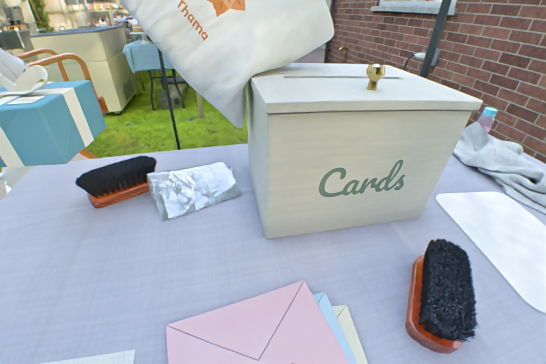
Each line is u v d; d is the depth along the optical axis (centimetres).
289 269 30.7
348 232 36.1
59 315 24.6
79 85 28.8
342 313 26.0
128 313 25.4
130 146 214.2
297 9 29.2
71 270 29.2
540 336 23.5
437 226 37.3
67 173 46.6
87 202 39.8
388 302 27.3
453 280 24.1
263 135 27.4
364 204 34.1
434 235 35.8
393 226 37.2
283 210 31.7
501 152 48.0
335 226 35.7
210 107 293.3
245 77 29.7
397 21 251.1
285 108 23.1
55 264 29.7
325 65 38.9
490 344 23.2
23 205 38.6
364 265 31.4
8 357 20.8
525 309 26.1
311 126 25.2
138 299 26.7
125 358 21.8
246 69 29.2
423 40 223.2
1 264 29.1
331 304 27.1
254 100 31.9
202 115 264.8
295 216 32.8
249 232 35.6
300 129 25.2
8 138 23.9
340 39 369.7
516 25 145.9
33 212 37.3
